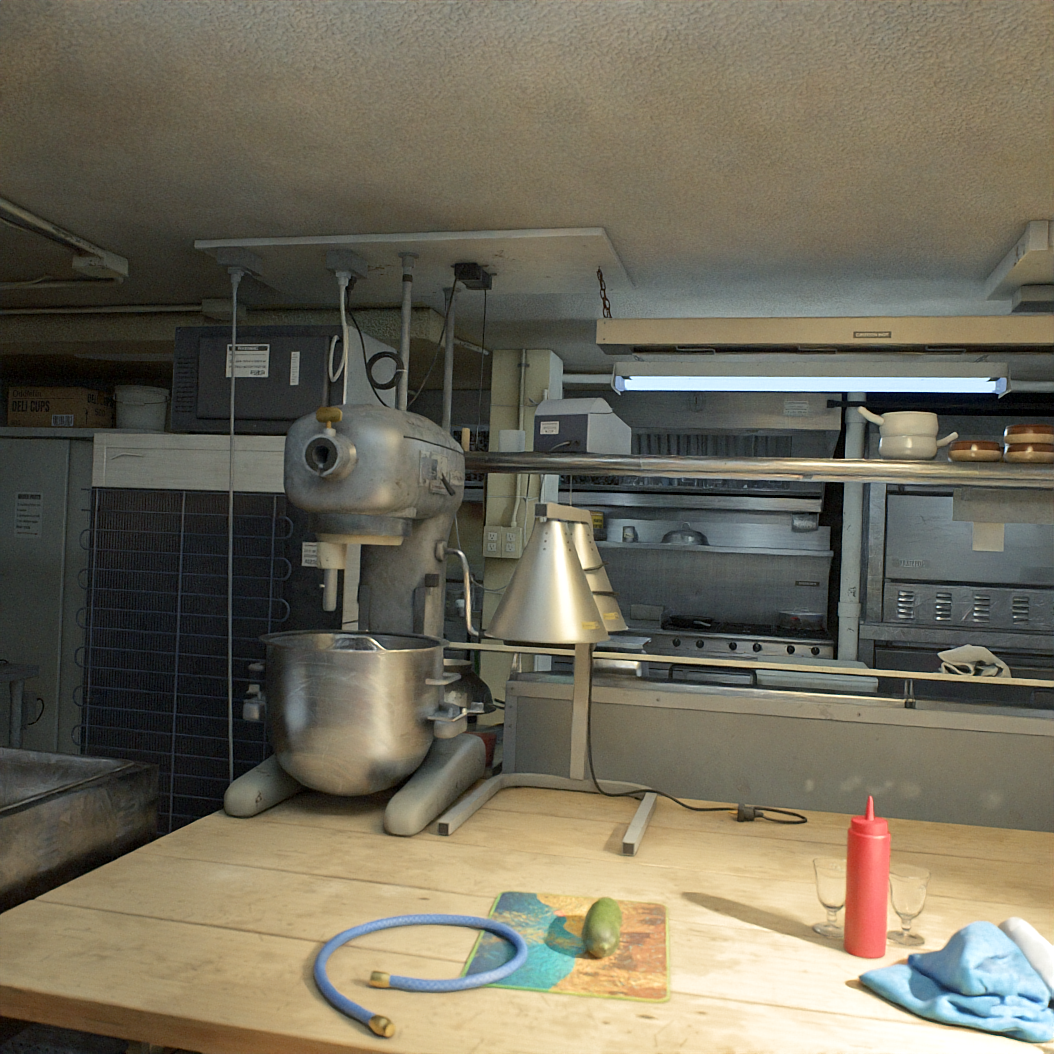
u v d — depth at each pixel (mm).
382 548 2173
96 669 2728
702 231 2297
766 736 2273
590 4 1332
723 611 6090
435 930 1382
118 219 2375
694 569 6134
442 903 1484
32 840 1491
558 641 1707
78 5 1381
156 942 1301
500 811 1991
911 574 4658
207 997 1156
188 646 2666
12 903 1454
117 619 2716
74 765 1808
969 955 1184
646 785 2332
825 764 2243
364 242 2427
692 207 2134
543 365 3845
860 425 4614
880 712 2216
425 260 2568
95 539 2695
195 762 2655
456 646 2480
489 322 3388
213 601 2612
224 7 1374
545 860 1701
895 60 1448
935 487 4674
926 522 4648
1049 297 2417
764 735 2274
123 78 1609
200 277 2915
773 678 4014
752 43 1418
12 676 3662
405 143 1842
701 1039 1105
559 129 1751
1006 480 2481
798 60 1462
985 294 2590
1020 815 2149
